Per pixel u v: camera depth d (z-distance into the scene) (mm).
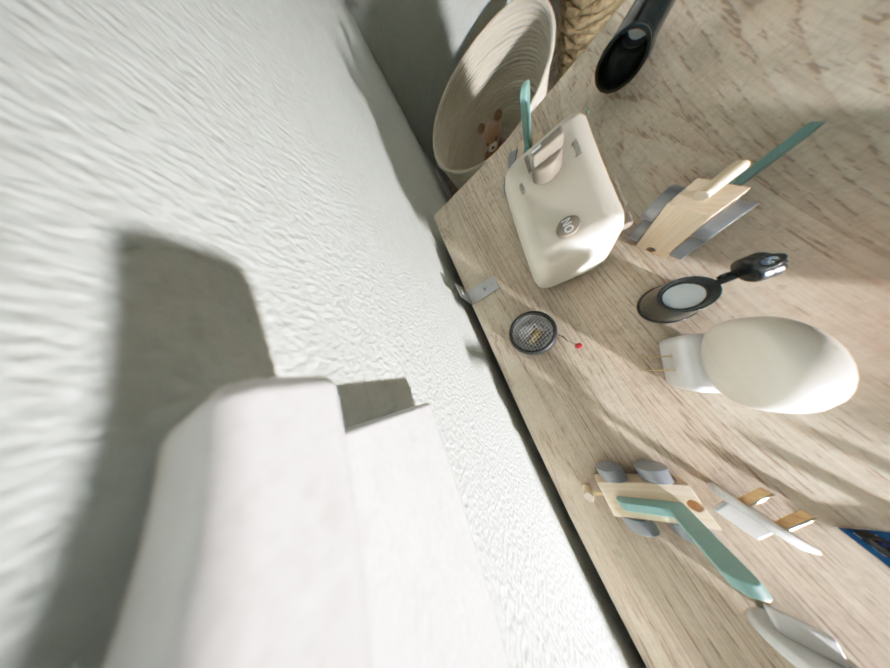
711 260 198
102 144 71
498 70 773
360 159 235
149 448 50
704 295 179
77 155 66
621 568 215
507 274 290
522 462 235
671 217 175
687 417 197
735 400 146
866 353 168
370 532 64
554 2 812
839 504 169
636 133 233
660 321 206
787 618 167
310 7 324
